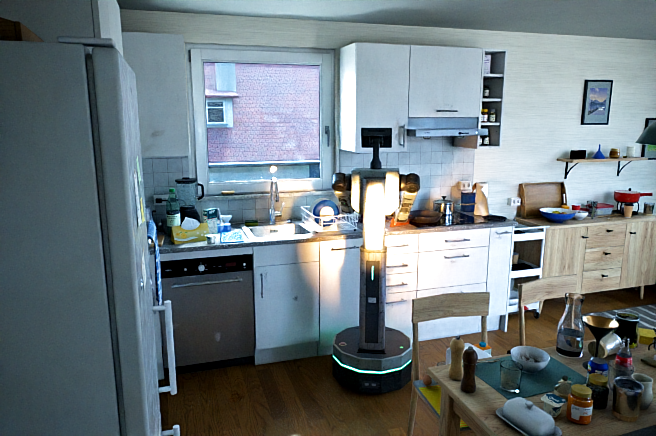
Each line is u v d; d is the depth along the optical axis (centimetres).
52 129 100.1
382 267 299.8
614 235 440.8
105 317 110.2
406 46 355.4
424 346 377.8
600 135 467.8
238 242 321.1
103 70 100.9
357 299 356.1
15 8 144.7
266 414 292.2
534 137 445.9
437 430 277.3
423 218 372.4
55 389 109.9
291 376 334.6
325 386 322.2
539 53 431.0
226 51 356.0
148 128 313.9
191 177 362.2
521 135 441.4
